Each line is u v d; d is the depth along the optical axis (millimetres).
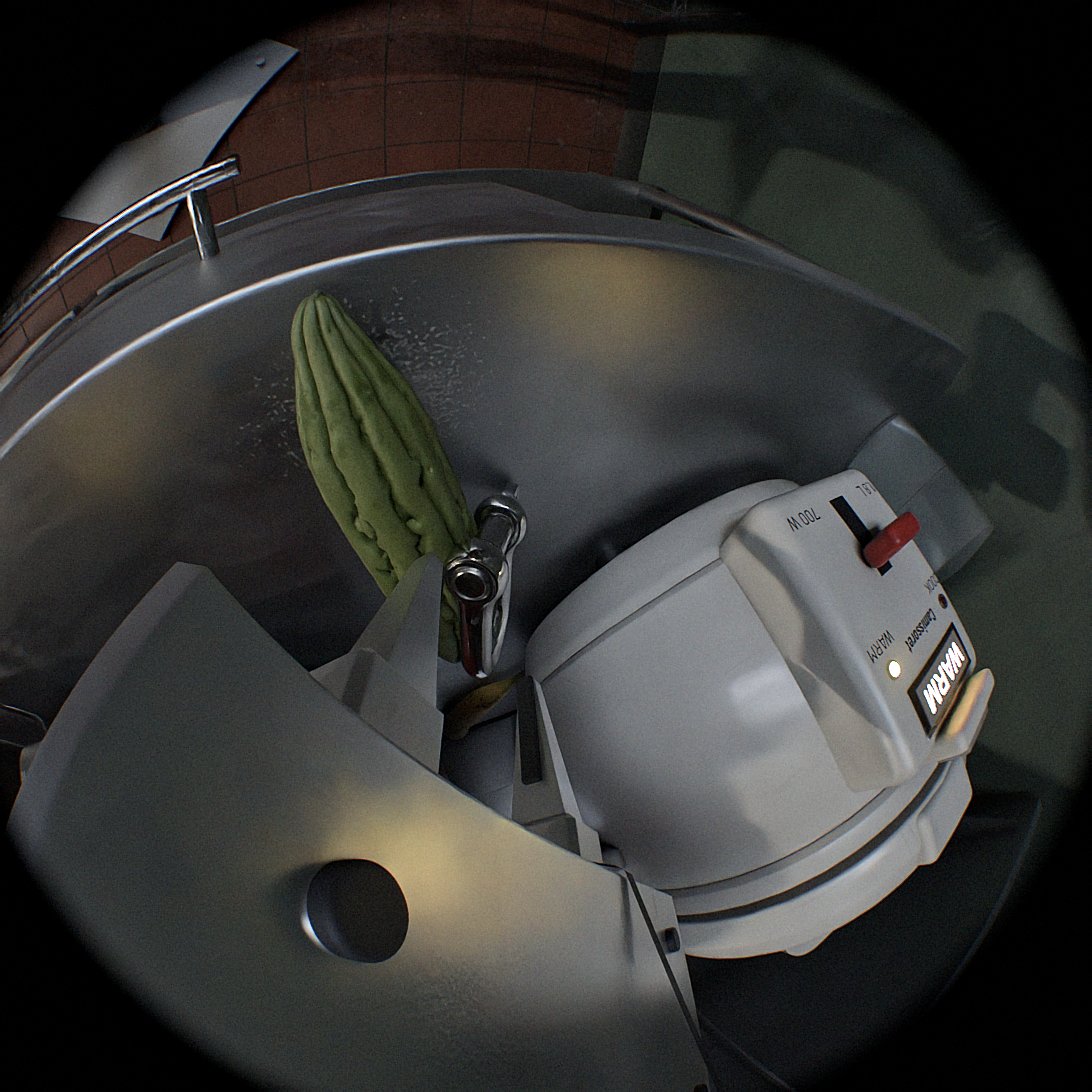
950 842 276
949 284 211
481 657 122
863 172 215
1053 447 156
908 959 146
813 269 125
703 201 491
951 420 298
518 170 442
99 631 98
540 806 77
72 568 72
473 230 72
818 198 308
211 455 82
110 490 67
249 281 57
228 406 75
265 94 212
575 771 219
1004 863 135
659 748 173
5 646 60
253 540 113
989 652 297
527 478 151
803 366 155
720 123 341
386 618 62
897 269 271
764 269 99
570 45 299
